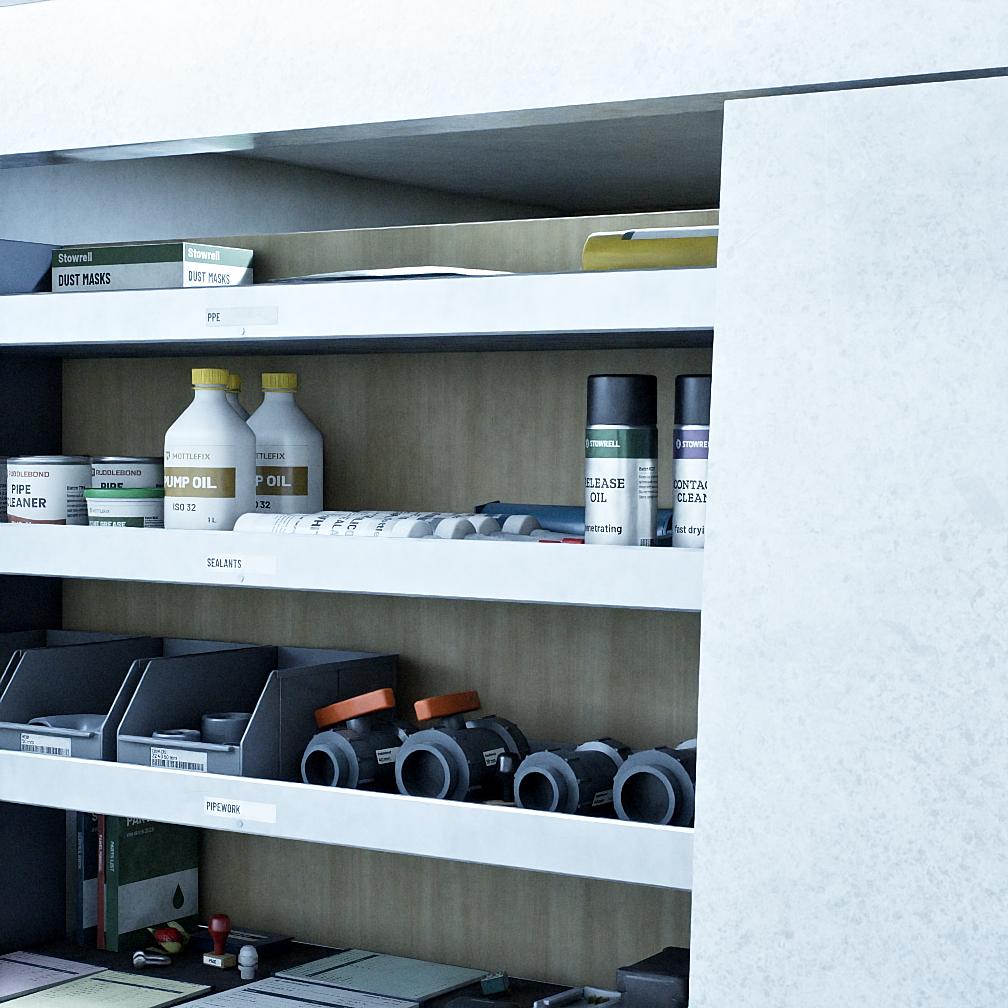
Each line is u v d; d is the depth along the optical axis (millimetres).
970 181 1617
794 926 1669
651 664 2328
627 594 1947
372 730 2320
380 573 2092
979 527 1607
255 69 1996
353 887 2739
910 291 1645
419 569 2068
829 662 1663
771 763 1683
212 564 2203
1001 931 1589
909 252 1645
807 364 1680
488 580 2026
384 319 2082
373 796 2103
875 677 1646
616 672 2351
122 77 2084
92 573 2291
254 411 2609
